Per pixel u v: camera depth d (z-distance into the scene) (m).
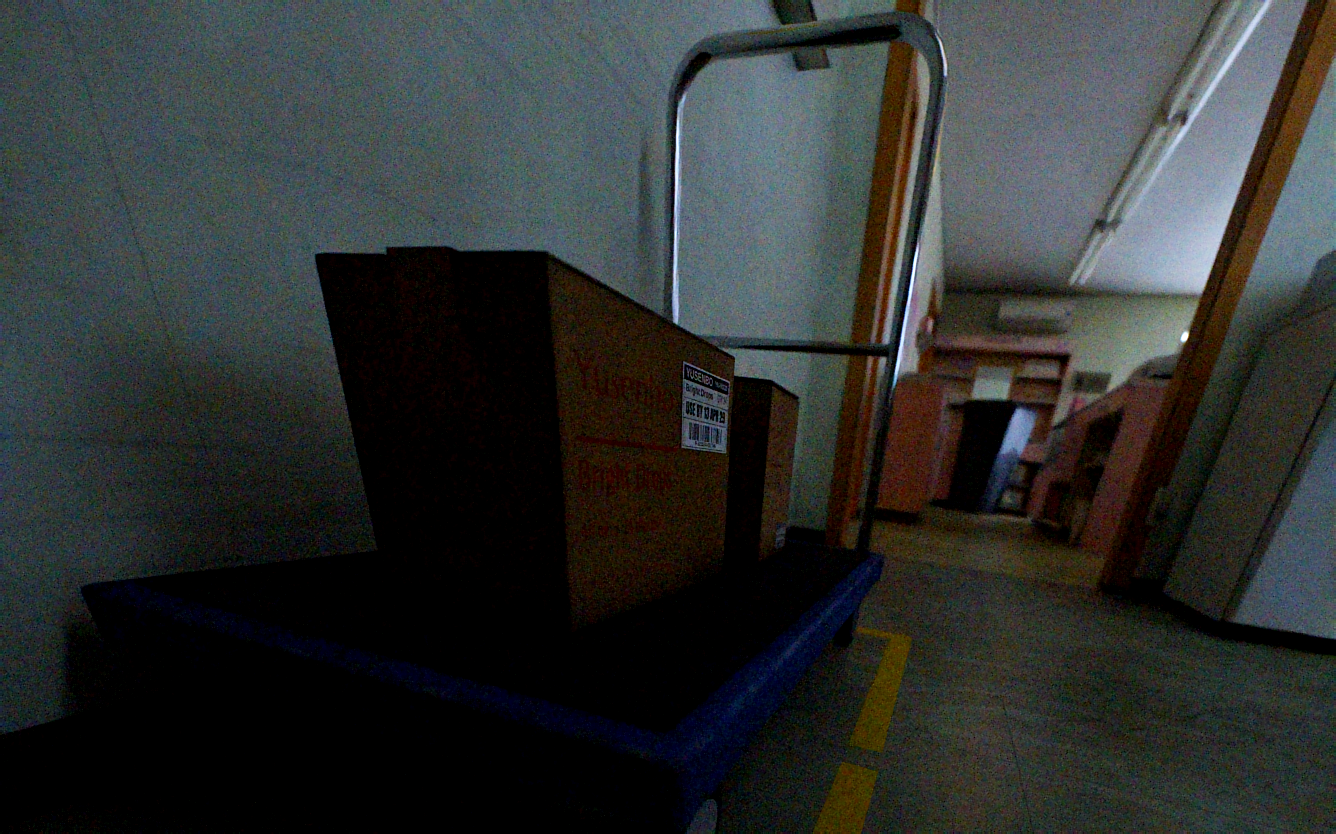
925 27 0.618
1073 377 5.859
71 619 0.351
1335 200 1.254
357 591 0.375
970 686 0.768
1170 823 0.490
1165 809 0.512
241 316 0.399
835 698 0.675
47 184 0.307
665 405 0.381
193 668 0.323
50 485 0.332
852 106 1.487
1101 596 1.616
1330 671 1.072
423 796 0.412
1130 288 5.304
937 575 1.650
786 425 0.638
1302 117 1.218
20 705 0.339
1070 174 3.546
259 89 0.383
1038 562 2.243
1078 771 0.564
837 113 1.504
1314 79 1.193
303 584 0.377
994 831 0.450
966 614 1.194
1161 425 1.540
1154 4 2.278
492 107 0.549
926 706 0.683
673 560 0.443
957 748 0.584
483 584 0.348
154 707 0.394
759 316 1.297
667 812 0.230
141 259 0.347
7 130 0.292
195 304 0.375
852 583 0.611
